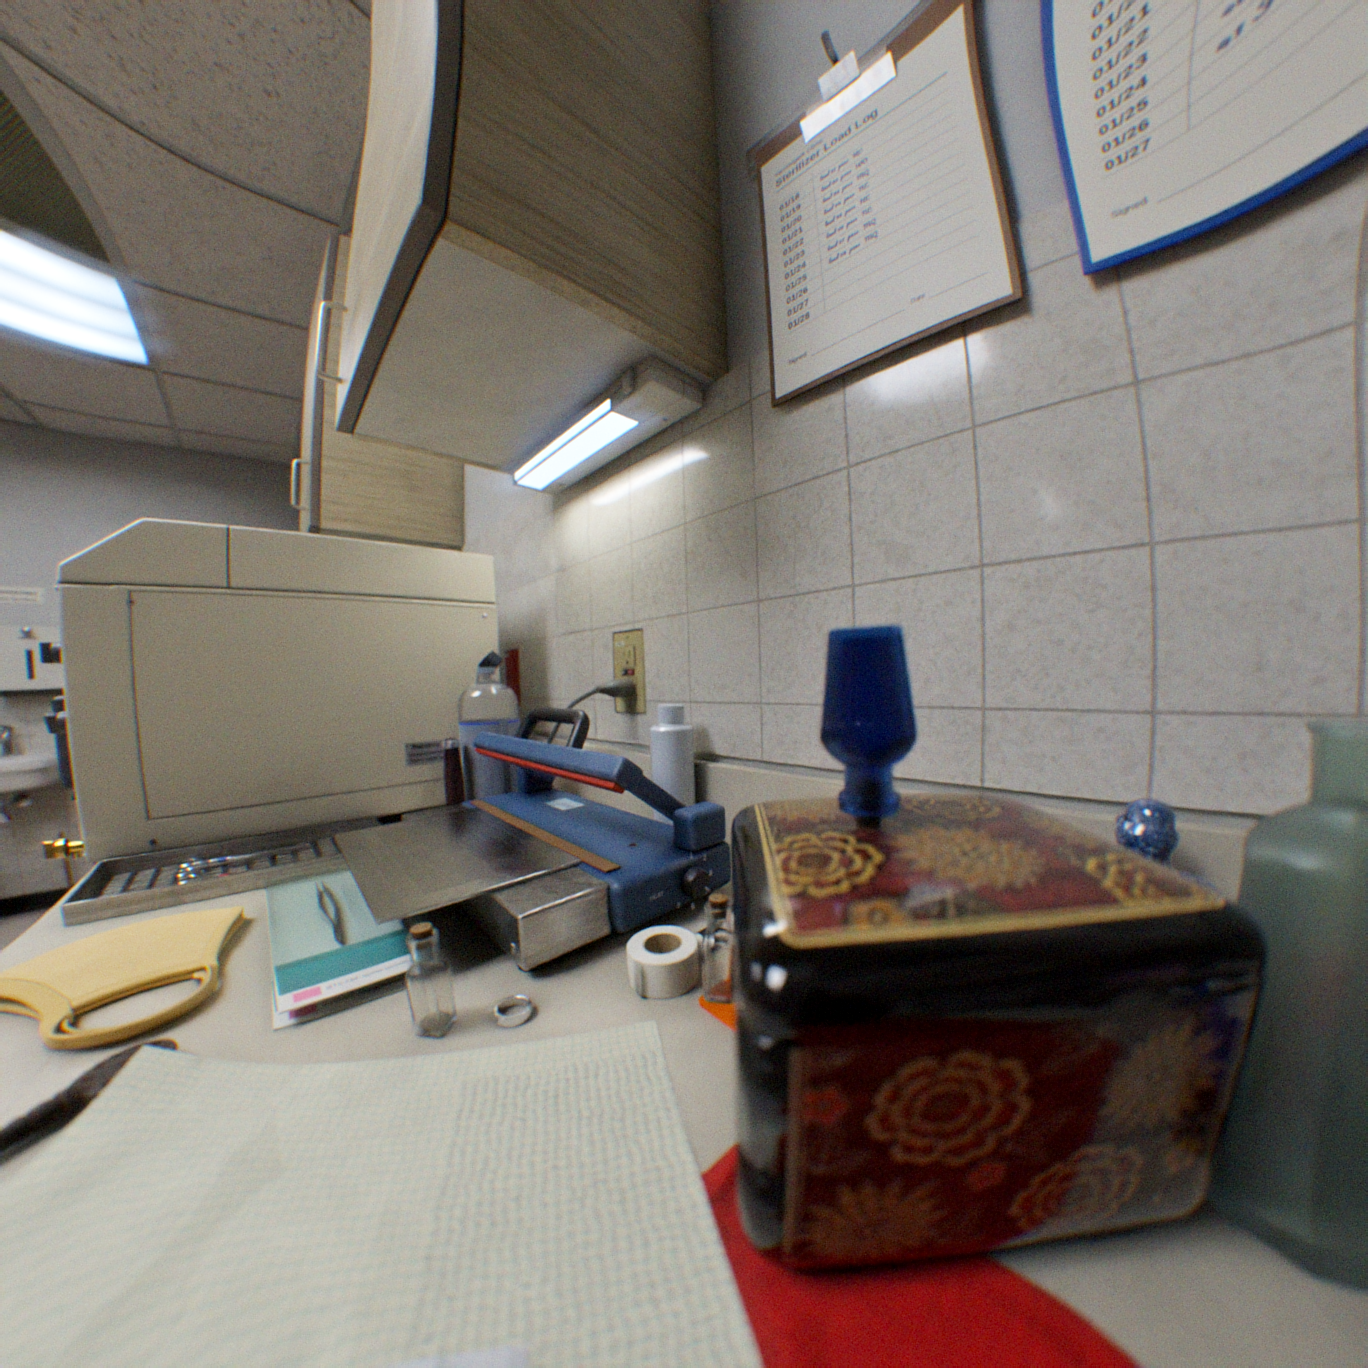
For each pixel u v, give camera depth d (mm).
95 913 323
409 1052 230
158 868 445
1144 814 223
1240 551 229
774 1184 113
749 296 475
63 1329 107
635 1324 110
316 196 1053
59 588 390
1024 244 288
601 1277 125
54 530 1862
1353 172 180
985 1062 107
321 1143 167
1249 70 192
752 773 490
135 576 439
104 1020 216
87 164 902
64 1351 104
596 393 528
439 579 690
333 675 595
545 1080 216
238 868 466
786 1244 114
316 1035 235
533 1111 197
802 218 402
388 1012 261
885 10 328
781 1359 101
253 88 798
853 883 144
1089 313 268
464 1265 126
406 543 1057
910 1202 111
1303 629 209
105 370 1525
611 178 381
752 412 479
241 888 410
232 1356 100
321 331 500
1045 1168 108
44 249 1070
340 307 511
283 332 1559
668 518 581
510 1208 149
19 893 1773
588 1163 171
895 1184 111
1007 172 289
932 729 373
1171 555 255
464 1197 152
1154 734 269
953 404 341
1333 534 195
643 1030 253
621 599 660
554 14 325
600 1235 140
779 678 478
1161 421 250
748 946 129
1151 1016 104
